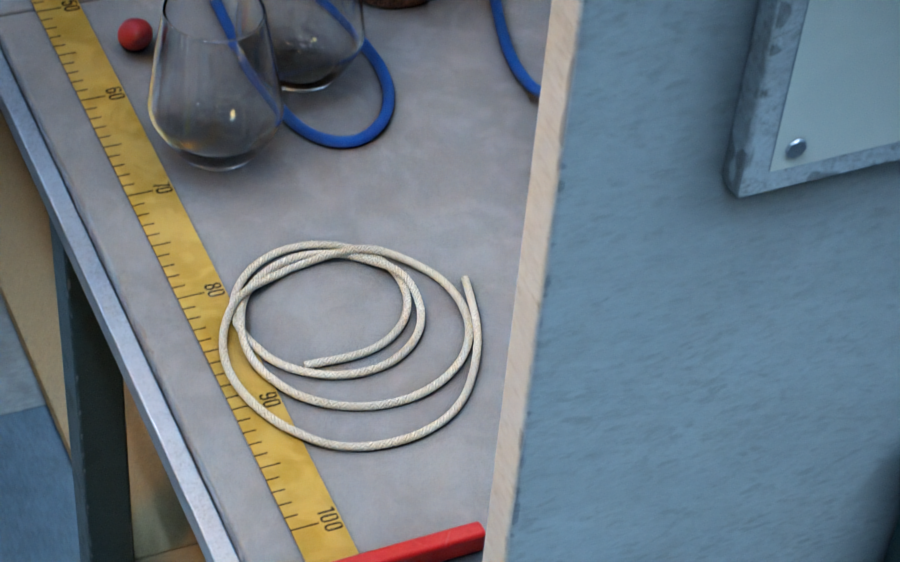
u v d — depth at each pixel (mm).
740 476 864
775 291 787
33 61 1525
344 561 1237
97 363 1810
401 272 1408
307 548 1262
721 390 817
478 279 1425
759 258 770
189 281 1396
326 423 1329
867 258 796
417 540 1252
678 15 668
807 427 859
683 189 726
